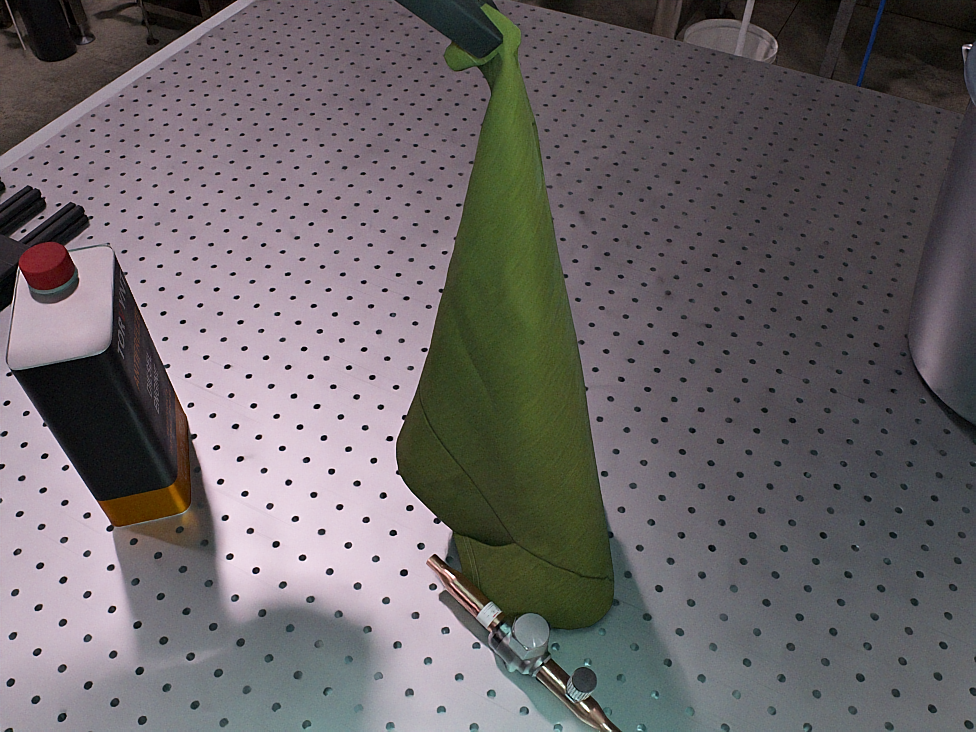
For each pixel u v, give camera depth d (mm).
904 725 548
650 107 1042
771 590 613
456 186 933
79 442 564
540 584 567
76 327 527
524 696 562
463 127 1011
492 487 528
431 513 657
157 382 629
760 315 801
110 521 644
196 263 849
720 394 737
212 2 3030
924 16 3110
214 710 555
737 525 650
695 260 853
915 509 659
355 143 988
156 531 645
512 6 1221
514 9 1215
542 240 399
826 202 918
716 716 553
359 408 726
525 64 1110
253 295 818
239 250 862
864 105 1050
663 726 549
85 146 987
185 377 752
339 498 666
